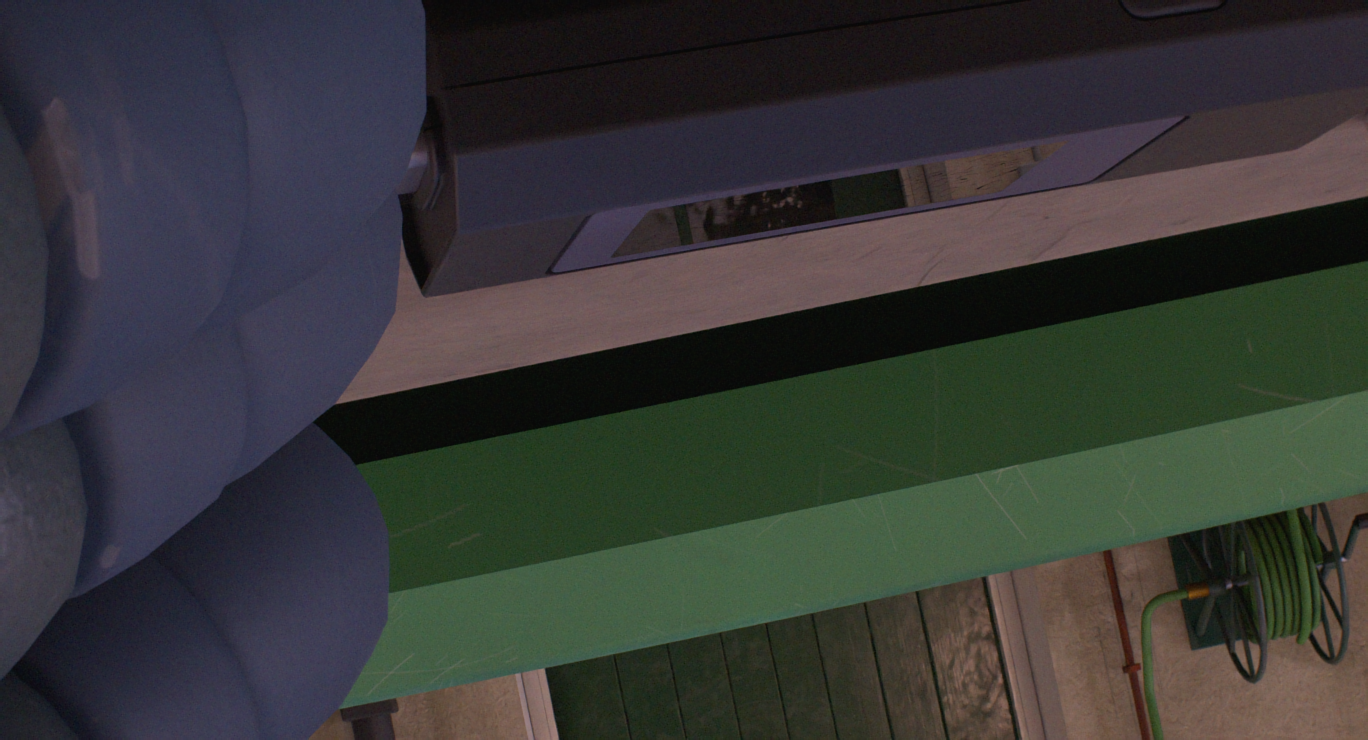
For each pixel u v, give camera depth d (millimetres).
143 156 57
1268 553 4337
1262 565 4331
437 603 896
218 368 80
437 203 144
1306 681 4624
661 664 4905
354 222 66
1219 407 332
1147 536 931
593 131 131
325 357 85
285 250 63
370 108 64
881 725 4898
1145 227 275
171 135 58
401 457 328
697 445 329
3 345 54
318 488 100
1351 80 144
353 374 88
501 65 131
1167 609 4637
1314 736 4612
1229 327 335
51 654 91
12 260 54
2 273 54
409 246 155
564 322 257
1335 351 334
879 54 135
